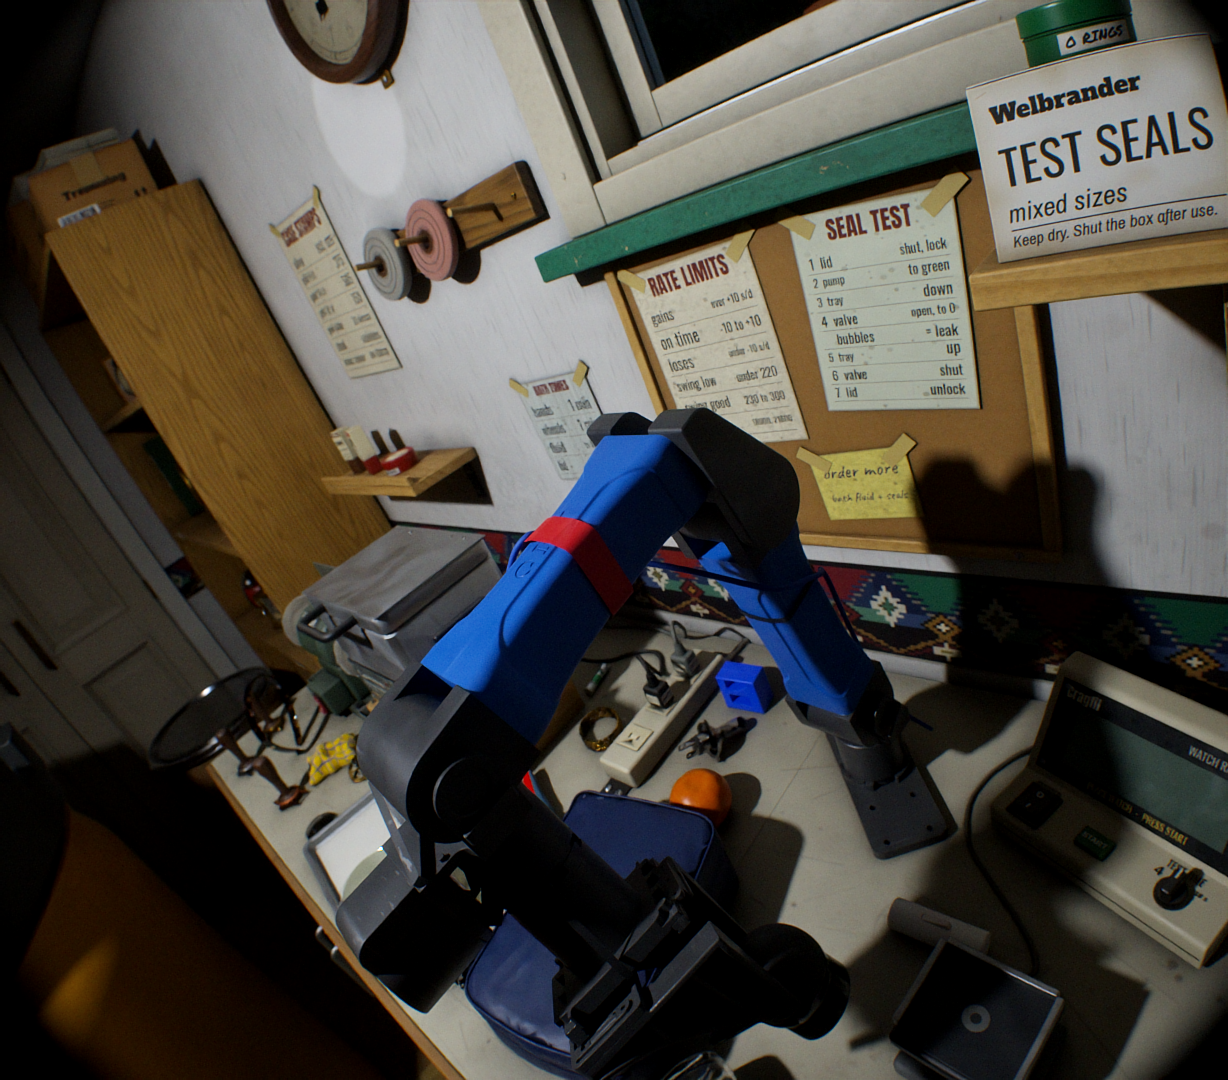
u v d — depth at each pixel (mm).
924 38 416
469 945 329
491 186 718
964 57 397
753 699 782
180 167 1224
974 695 693
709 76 575
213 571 2014
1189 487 462
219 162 1111
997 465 546
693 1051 495
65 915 803
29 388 1744
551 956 520
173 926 1003
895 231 491
